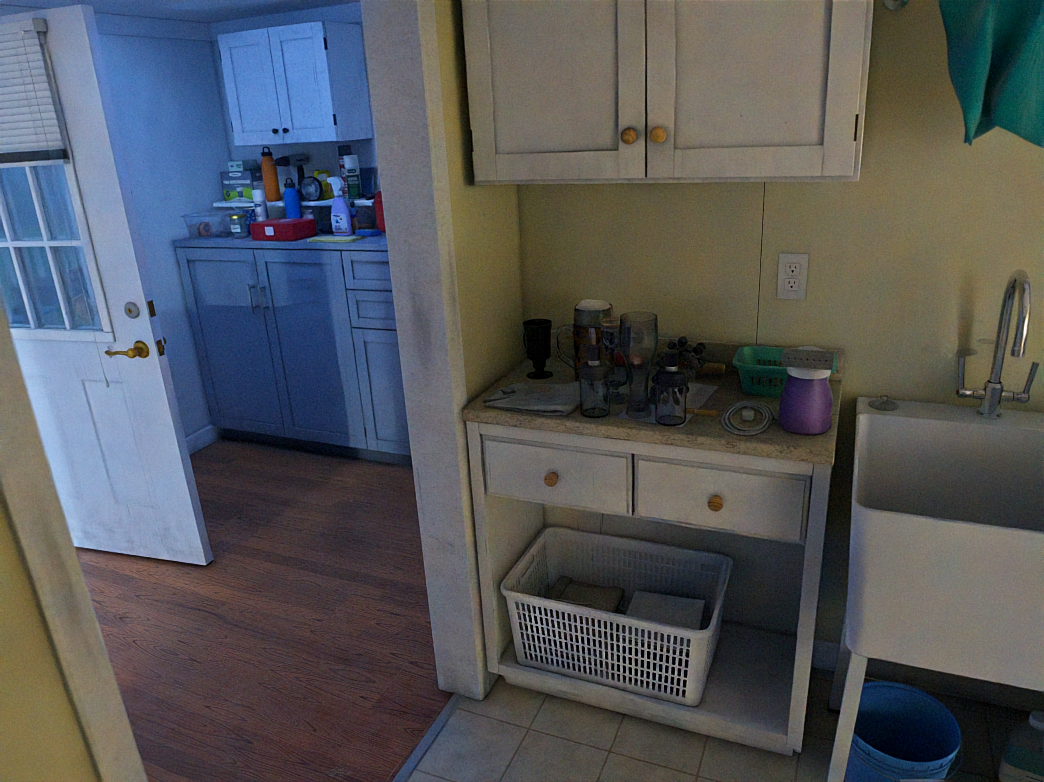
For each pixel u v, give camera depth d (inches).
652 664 76.50
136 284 98.77
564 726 80.87
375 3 61.96
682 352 71.90
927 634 55.63
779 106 58.14
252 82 135.74
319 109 132.18
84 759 38.98
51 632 36.19
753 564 85.28
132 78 134.01
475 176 69.82
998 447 66.28
